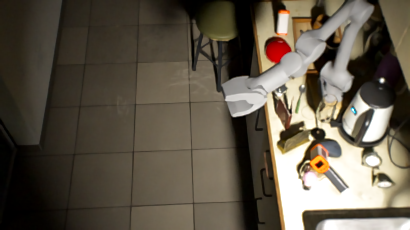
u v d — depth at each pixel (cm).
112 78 318.5
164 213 266.4
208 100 308.2
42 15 301.0
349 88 186.3
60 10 343.0
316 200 172.4
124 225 262.8
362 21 157.3
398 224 172.4
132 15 350.1
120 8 354.0
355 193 173.9
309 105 195.1
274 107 194.7
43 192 274.0
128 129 296.6
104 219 264.8
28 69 270.8
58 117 301.9
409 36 132.7
